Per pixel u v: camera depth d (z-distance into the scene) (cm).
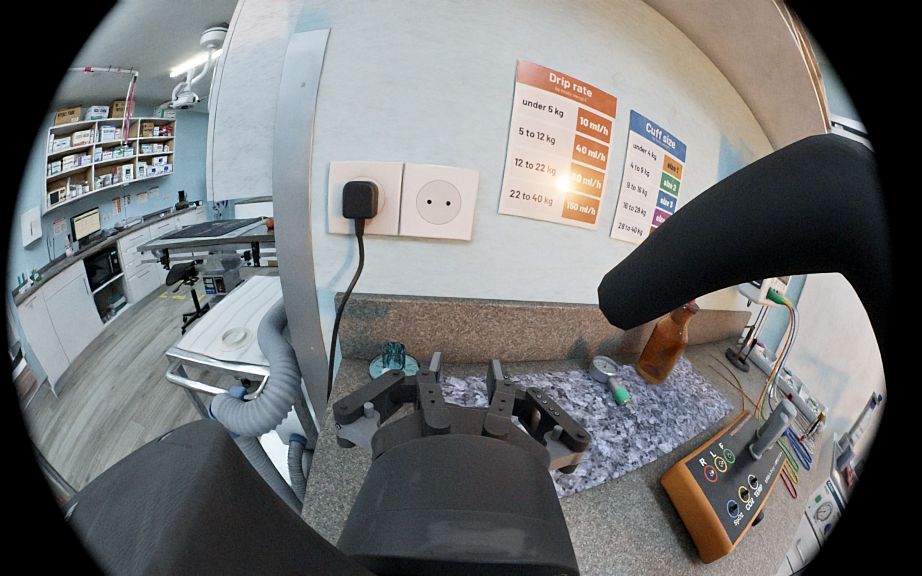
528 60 21.2
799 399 18.9
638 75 21.5
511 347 37.1
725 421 24.2
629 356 42.1
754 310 54.0
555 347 38.4
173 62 60.2
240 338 45.9
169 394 89.2
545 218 30.5
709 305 44.7
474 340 35.6
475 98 23.3
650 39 17.8
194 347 40.2
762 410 23.4
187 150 211.2
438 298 33.1
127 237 113.2
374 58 19.6
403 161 25.9
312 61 18.1
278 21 16.8
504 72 21.9
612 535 14.1
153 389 84.7
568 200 29.7
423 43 19.4
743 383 32.3
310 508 15.3
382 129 23.9
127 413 58.1
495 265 32.9
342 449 21.9
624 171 28.3
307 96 20.2
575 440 10.6
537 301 35.8
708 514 9.8
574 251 33.4
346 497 17.3
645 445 23.4
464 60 20.9
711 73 18.7
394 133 24.3
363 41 18.2
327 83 20.1
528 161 27.1
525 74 21.9
